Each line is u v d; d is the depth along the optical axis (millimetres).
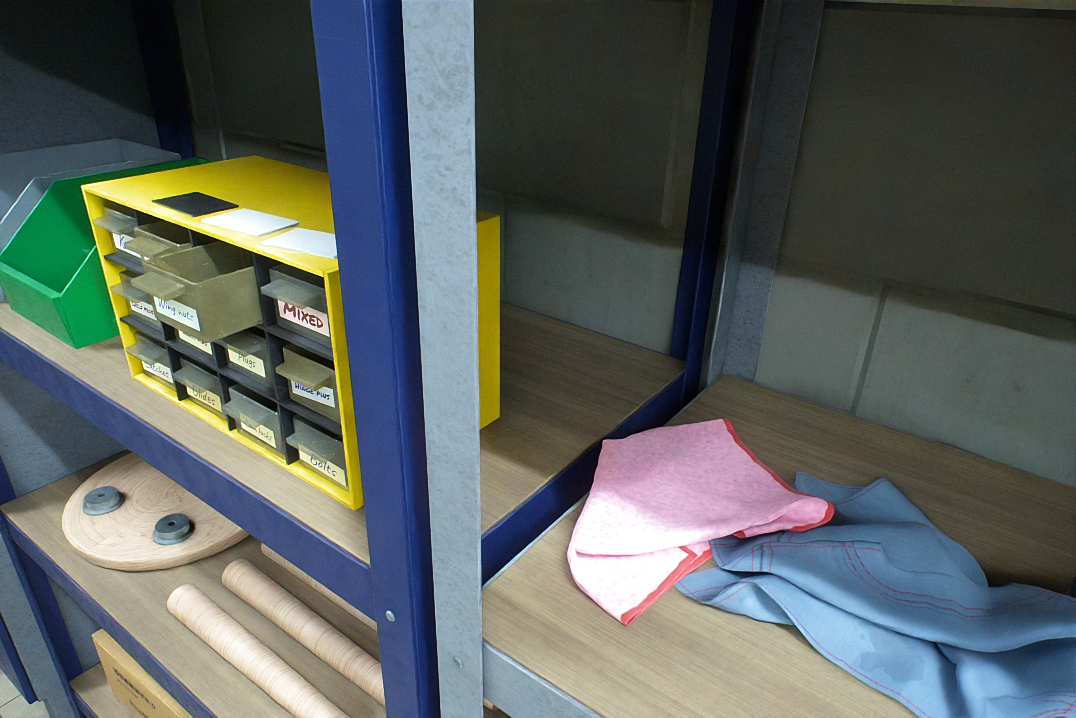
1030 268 531
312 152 974
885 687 383
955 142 531
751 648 408
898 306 595
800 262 633
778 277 648
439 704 496
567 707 379
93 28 1017
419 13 270
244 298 510
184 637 874
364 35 290
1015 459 584
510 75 740
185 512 1042
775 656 404
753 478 539
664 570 455
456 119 277
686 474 541
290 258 443
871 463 571
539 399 645
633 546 456
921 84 530
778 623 425
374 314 352
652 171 684
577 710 375
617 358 719
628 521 481
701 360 713
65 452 1160
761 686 386
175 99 1102
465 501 362
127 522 1020
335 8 294
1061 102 486
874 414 641
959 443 606
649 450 557
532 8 698
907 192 561
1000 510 523
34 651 1216
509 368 695
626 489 509
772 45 563
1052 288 527
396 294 346
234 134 1067
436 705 493
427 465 371
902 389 618
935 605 408
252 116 1024
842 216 597
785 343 667
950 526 506
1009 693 371
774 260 631
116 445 1225
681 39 623
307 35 898
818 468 563
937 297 575
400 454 383
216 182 597
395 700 491
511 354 721
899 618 405
